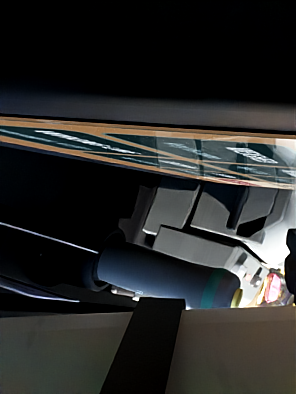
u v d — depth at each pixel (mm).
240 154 134
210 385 79
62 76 79
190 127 98
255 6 70
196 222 489
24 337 89
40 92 83
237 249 476
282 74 70
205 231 492
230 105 76
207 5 72
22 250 427
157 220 498
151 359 77
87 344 87
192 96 75
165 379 72
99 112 93
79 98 82
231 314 95
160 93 76
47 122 111
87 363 83
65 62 78
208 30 72
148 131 103
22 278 438
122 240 471
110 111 90
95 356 85
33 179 414
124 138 122
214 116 84
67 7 78
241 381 80
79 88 80
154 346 81
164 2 74
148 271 428
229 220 468
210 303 412
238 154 135
